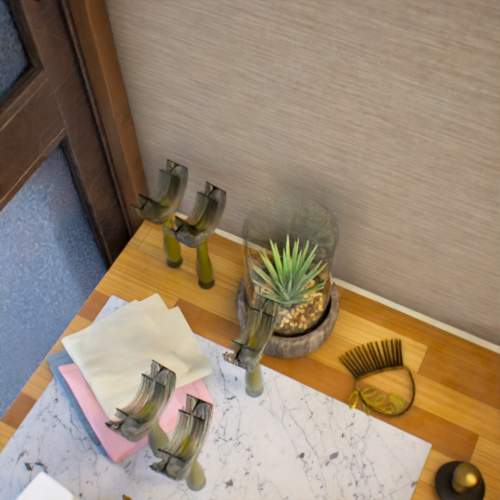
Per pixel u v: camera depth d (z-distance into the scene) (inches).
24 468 32.99
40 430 33.92
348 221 33.16
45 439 33.68
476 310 33.87
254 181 34.26
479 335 35.44
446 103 24.90
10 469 32.98
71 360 35.51
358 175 30.22
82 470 32.87
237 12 26.23
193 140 34.00
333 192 31.98
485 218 28.56
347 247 34.90
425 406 34.09
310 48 25.91
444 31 22.65
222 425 33.80
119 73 32.09
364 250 34.40
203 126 32.74
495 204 27.67
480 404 34.06
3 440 33.77
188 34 28.40
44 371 35.56
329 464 32.71
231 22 26.77
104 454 33.04
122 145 34.95
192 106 31.96
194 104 31.77
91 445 33.47
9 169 29.99
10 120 28.81
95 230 39.44
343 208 32.56
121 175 37.31
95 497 32.21
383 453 32.90
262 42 26.81
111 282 38.15
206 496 32.11
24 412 34.47
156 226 39.97
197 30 27.98
